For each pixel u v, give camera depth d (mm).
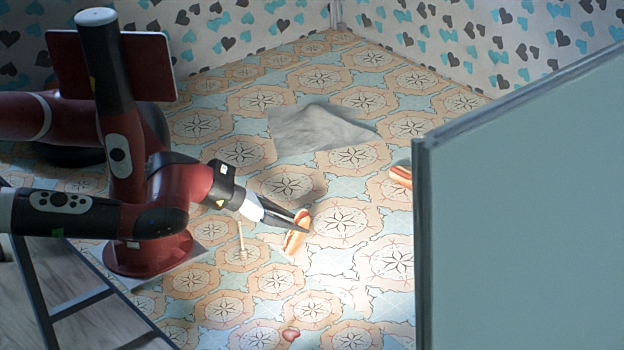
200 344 1899
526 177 1138
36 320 2880
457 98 2858
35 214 1667
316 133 2649
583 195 1265
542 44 2615
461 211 1064
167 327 1941
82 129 1984
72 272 3400
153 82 1918
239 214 2298
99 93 1875
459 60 2907
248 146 2582
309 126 2685
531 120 1095
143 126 1993
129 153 1954
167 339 1926
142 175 1992
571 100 1143
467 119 1042
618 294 1485
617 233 1391
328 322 1966
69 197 1702
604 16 2411
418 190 1028
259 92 2863
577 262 1333
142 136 1977
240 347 1894
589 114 1189
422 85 2929
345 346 1904
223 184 1909
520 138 1093
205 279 2080
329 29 3295
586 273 1369
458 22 2839
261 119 2716
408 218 2299
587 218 1300
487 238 1128
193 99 2817
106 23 1801
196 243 2175
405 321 1972
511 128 1071
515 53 2709
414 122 2721
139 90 1930
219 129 2660
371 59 3086
